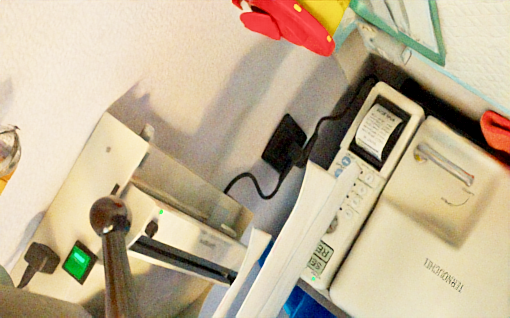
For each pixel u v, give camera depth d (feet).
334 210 4.212
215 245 3.812
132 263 3.546
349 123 5.946
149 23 3.174
